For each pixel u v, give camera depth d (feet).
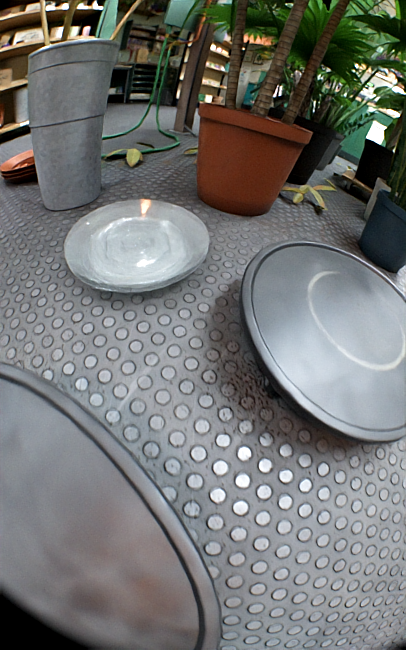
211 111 1.286
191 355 0.971
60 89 0.711
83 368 0.781
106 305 1.008
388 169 3.238
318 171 4.357
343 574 0.411
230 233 1.686
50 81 0.624
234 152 1.459
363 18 0.789
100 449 0.400
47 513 0.237
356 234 2.420
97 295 1.028
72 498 0.295
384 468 0.779
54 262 1.073
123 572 0.208
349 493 0.688
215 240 1.577
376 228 1.900
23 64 1.821
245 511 0.596
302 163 2.754
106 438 0.411
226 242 1.594
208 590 0.218
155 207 1.697
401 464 0.797
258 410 0.880
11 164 1.585
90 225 1.366
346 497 0.674
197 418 0.798
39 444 0.342
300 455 0.782
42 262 1.045
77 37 2.094
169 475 0.628
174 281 1.227
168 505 0.355
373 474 0.755
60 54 0.505
